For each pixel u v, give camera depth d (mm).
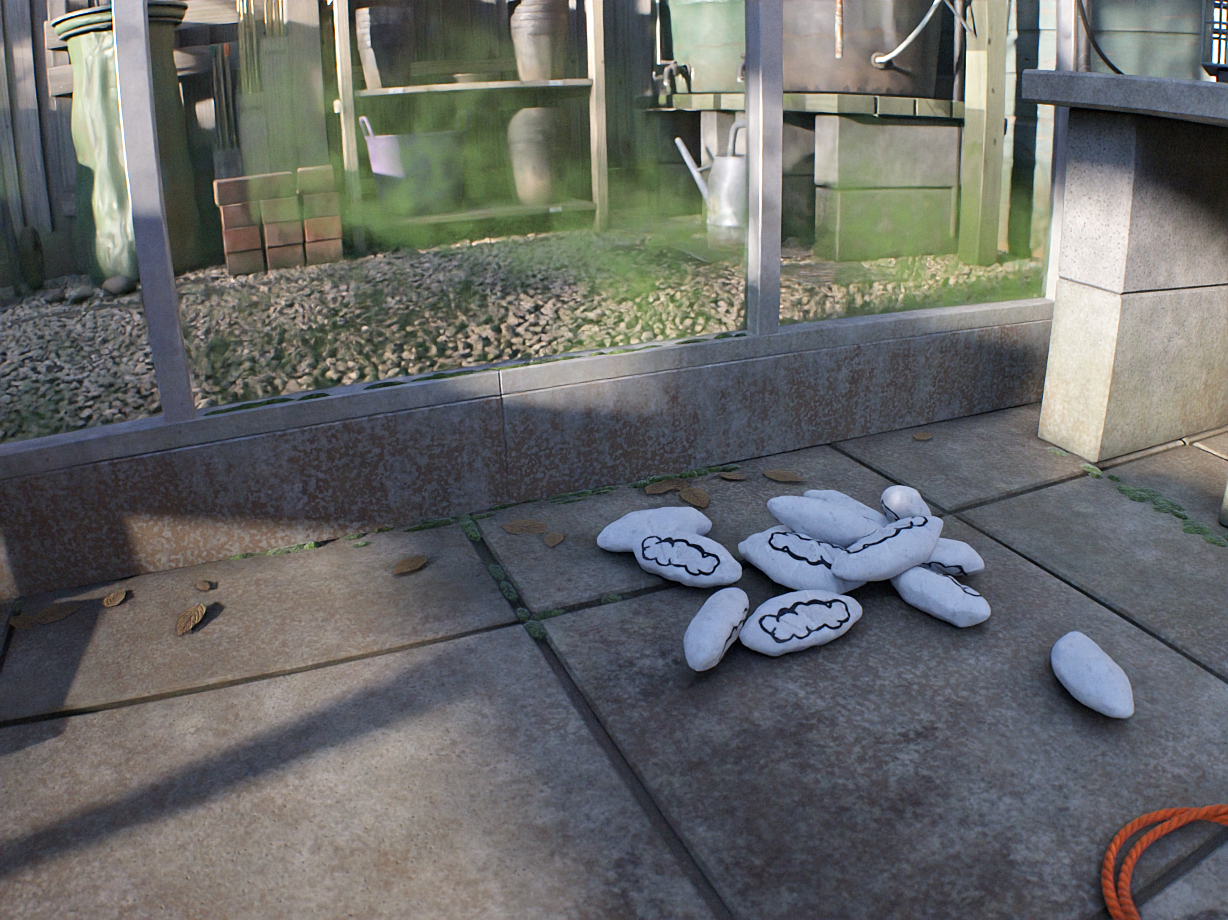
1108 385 950
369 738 591
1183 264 943
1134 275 910
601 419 938
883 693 621
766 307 973
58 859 464
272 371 811
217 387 795
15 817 493
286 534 846
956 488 940
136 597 760
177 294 752
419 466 877
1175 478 944
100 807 511
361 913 449
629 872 479
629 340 945
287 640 702
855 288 1036
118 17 631
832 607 680
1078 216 942
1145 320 942
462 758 573
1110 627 675
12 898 430
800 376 1019
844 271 1022
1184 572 747
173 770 551
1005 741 561
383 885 469
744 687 636
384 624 725
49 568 759
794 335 999
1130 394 973
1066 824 483
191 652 682
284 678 655
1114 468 977
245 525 826
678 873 477
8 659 658
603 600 755
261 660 674
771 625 661
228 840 495
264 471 816
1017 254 1123
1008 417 1144
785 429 1036
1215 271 977
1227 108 697
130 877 459
